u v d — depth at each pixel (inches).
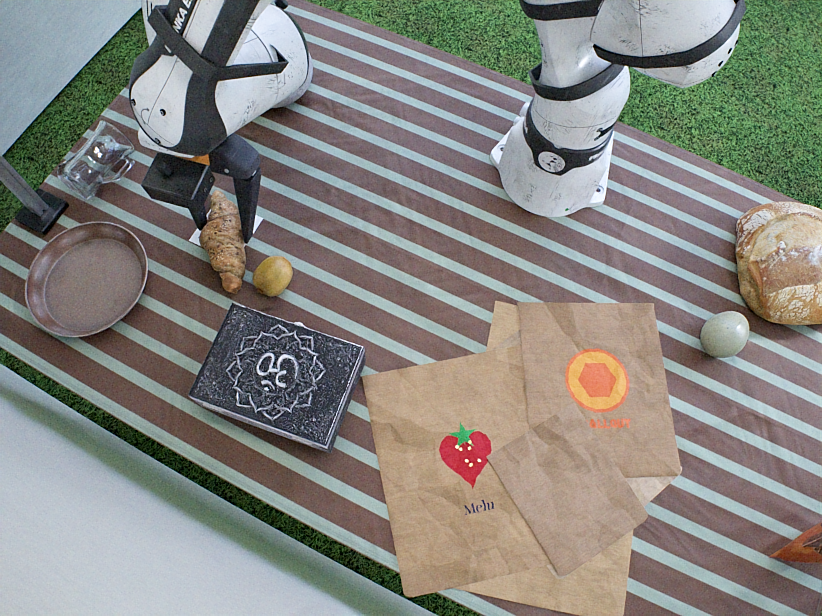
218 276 31.96
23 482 15.73
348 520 27.44
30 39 64.01
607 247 33.57
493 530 27.42
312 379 27.26
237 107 19.95
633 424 29.54
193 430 28.74
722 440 29.51
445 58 38.61
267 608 17.86
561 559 26.89
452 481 28.25
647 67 22.39
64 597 9.47
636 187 35.25
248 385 27.05
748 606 26.43
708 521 27.94
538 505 27.83
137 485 29.55
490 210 34.19
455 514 27.64
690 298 32.54
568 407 29.69
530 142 30.51
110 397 29.17
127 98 36.50
